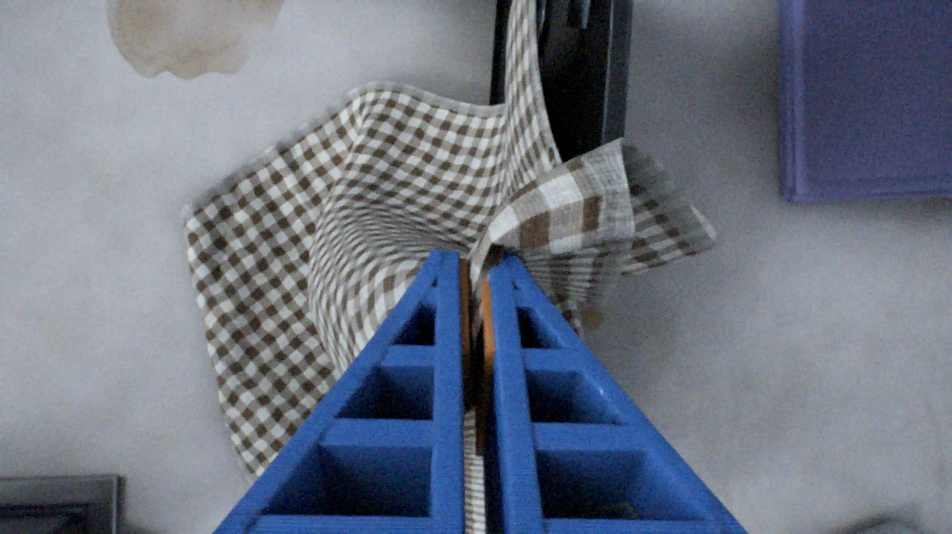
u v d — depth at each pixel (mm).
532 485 66
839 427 353
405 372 79
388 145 296
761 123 352
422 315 90
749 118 352
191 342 316
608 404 76
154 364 314
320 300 199
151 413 313
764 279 350
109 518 306
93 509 305
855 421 354
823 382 353
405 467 72
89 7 314
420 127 302
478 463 189
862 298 356
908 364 359
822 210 355
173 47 318
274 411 308
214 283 308
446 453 68
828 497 351
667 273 344
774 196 352
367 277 153
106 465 310
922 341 360
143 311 314
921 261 361
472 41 335
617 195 89
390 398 82
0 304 307
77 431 309
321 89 326
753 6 353
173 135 317
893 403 357
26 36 311
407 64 331
